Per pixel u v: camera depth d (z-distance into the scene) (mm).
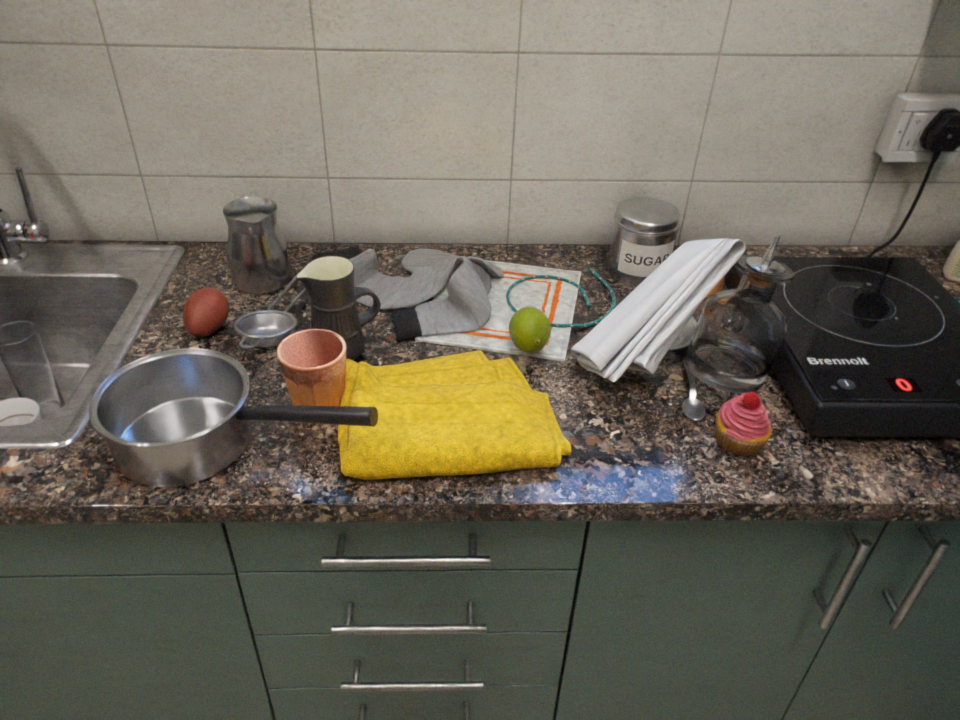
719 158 1219
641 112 1170
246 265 1129
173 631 1031
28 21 1073
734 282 1147
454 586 986
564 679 1130
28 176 1212
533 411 924
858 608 1034
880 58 1130
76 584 964
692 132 1191
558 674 1121
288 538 920
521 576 976
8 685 1101
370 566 888
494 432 877
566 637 1065
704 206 1270
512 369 1012
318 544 928
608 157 1213
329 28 1086
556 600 1009
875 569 982
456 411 906
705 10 1083
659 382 1008
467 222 1278
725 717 1207
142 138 1178
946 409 896
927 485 868
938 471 886
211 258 1247
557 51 1112
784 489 858
